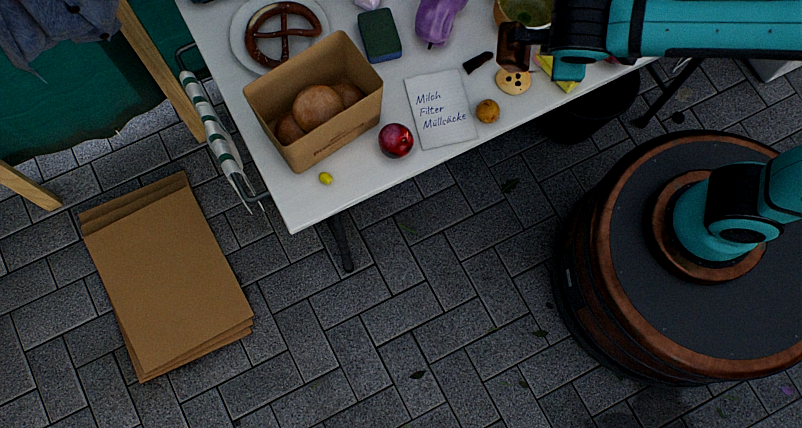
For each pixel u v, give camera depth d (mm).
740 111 2076
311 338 1877
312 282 1920
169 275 1884
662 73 2108
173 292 1871
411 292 1915
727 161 1553
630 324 1458
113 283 1877
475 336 1884
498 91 1248
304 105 1127
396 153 1168
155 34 1744
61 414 1817
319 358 1862
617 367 1711
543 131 2042
